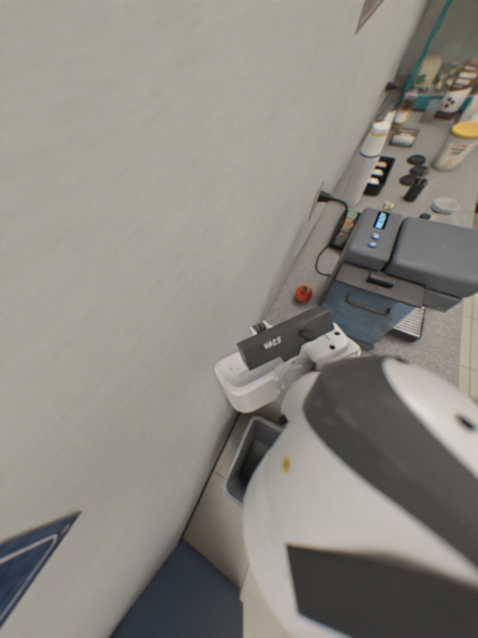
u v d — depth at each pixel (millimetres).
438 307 630
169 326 275
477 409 116
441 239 611
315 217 1064
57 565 276
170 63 156
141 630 689
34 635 299
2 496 174
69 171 126
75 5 111
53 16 106
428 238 615
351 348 329
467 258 575
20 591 236
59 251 136
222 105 212
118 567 476
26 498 193
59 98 114
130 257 182
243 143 266
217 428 920
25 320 135
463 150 1216
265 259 555
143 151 159
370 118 1462
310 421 135
